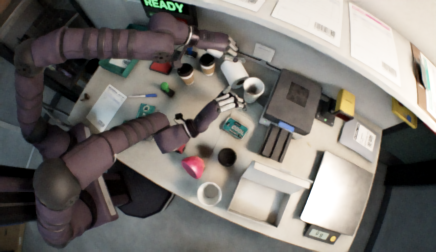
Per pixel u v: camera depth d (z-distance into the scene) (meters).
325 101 0.759
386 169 1.527
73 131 0.631
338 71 0.603
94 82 0.805
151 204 1.244
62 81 1.226
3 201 0.296
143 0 0.598
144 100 0.773
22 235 1.229
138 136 0.409
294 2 0.317
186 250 1.364
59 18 0.924
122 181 1.271
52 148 0.498
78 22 1.200
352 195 0.610
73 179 0.244
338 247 0.589
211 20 0.679
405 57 0.293
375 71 0.276
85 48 0.301
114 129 0.368
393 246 0.975
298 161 0.700
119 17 0.934
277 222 0.598
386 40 0.301
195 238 1.398
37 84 0.320
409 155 1.112
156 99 0.774
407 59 0.292
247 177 0.617
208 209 0.652
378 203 1.429
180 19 0.640
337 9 0.319
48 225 0.243
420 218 0.845
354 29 0.303
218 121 0.746
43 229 0.258
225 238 1.399
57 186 0.211
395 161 1.343
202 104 0.766
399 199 1.203
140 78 0.804
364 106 0.683
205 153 0.711
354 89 0.634
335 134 0.729
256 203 0.654
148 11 0.663
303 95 0.631
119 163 1.325
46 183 0.200
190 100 0.771
